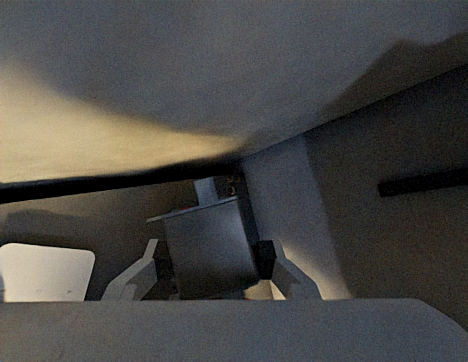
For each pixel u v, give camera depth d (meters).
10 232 0.309
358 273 0.415
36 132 0.203
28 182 0.354
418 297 0.353
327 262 0.457
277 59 0.176
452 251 0.319
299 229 0.497
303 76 0.213
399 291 0.371
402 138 0.348
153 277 0.134
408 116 0.340
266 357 0.083
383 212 0.376
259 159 0.560
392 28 0.170
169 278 0.138
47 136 0.215
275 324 0.093
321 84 0.240
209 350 0.084
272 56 0.170
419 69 0.261
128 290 0.111
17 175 0.308
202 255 0.130
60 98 0.162
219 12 0.120
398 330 0.093
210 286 0.129
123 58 0.137
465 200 0.304
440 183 0.310
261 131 0.368
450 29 0.190
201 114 0.246
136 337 0.086
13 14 0.097
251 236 0.567
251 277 0.130
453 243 0.317
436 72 0.284
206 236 0.131
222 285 0.129
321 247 0.463
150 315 0.093
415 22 0.169
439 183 0.311
